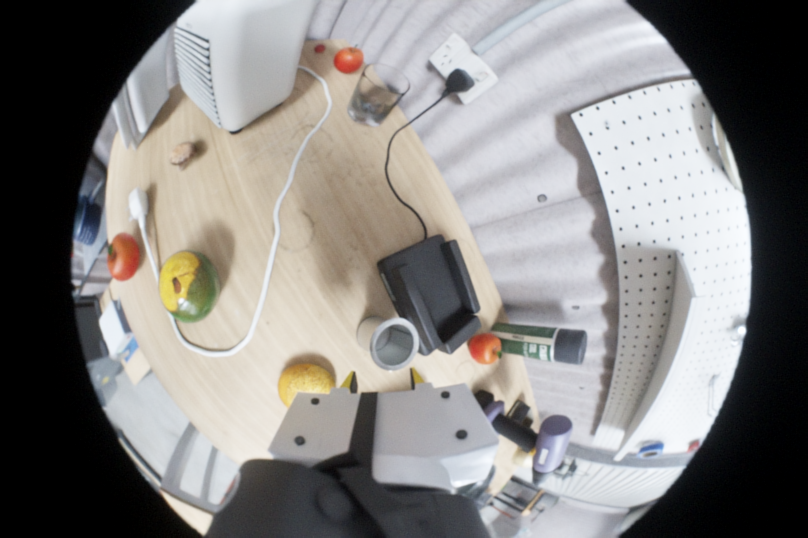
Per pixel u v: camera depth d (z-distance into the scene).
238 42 0.055
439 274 0.309
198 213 0.161
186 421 0.442
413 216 0.331
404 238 0.318
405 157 0.335
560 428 0.187
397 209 0.317
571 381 0.385
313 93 0.249
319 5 0.152
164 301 0.092
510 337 0.355
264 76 0.127
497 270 0.414
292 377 0.190
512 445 0.462
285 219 0.228
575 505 1.059
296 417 0.086
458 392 0.113
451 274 0.320
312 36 0.243
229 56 0.063
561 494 0.931
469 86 0.215
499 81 0.200
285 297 0.221
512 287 0.419
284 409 0.195
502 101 0.228
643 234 0.146
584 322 0.302
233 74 0.088
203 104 0.114
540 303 0.379
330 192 0.262
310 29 0.217
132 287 0.087
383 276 0.276
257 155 0.206
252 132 0.199
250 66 0.096
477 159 0.315
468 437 0.076
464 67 0.207
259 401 0.180
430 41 0.211
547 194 0.269
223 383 0.158
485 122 0.273
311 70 0.239
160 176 0.115
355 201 0.281
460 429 0.081
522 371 0.481
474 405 0.099
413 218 0.331
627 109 0.089
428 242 0.306
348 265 0.268
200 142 0.152
